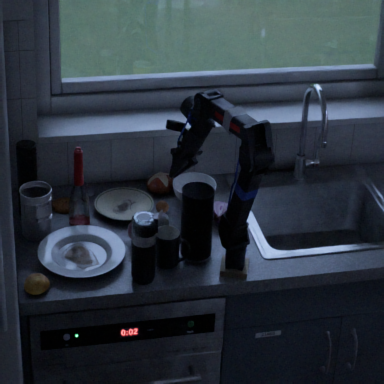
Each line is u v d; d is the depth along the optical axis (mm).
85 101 3142
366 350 2951
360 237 3224
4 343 2505
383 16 3283
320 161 3273
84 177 3087
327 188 3191
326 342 2895
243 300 2743
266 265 2738
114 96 3158
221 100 2584
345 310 2854
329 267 2744
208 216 2676
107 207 2964
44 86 3084
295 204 3186
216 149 3155
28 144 2817
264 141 2495
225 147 3159
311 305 2813
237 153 3180
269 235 3208
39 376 2675
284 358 2884
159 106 3214
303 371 2928
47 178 3057
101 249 2757
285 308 2794
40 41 3010
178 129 2708
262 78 3276
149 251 2575
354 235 3237
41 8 2962
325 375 2958
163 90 3201
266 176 3199
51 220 2804
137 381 2705
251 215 2973
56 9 2992
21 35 2818
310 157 3256
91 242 2787
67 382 2691
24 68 2868
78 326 2625
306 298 2796
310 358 2909
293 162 3249
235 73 3254
